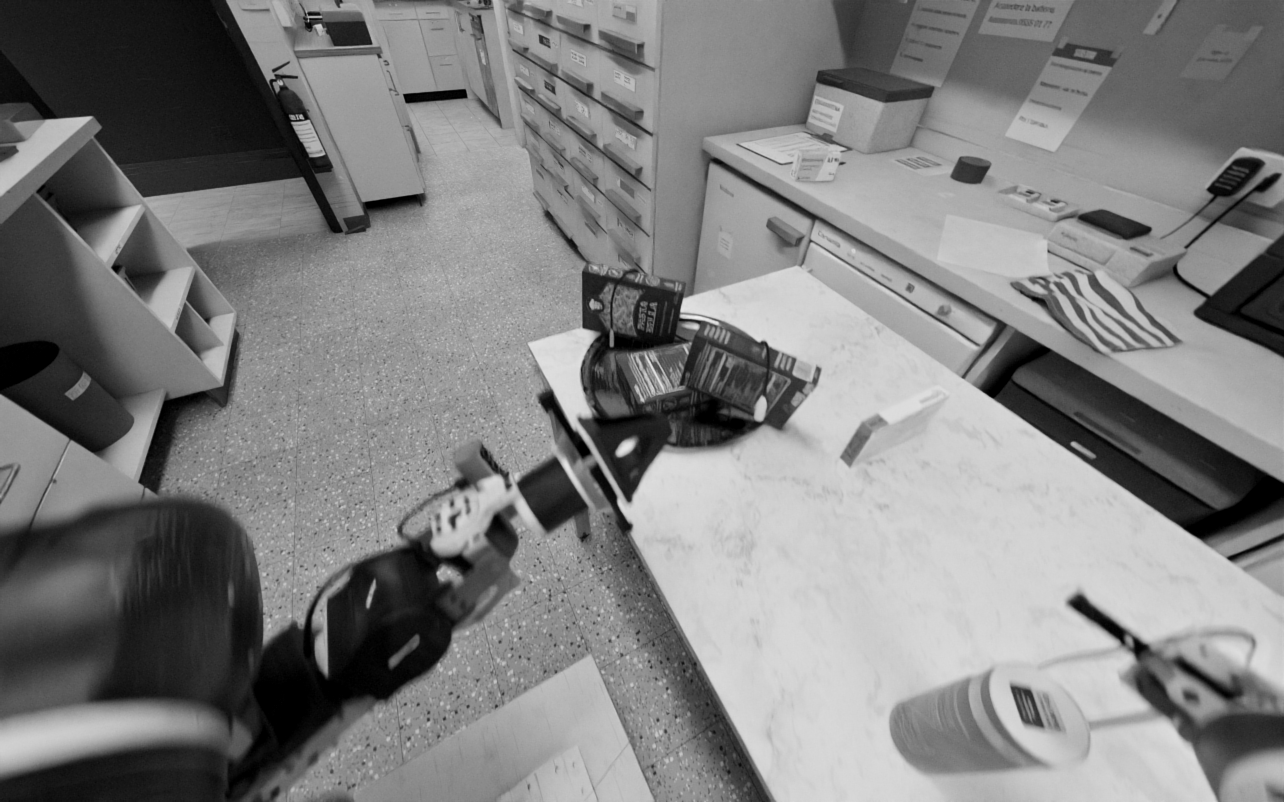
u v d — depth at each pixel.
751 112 1.558
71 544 0.146
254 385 1.894
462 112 4.839
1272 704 0.199
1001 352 0.939
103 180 1.587
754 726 0.456
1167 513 0.814
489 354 2.071
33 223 1.229
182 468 1.597
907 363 0.860
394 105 2.726
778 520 0.619
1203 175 0.971
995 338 0.937
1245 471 0.766
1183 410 0.677
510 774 0.676
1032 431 0.746
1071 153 1.149
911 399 0.661
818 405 0.776
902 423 0.653
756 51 1.422
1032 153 1.219
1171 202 1.025
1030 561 0.587
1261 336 0.753
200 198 3.165
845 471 0.680
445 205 3.186
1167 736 0.459
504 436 1.736
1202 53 0.919
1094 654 0.396
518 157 3.908
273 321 2.203
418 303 2.340
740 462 0.687
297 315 2.242
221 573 0.168
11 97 1.842
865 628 0.524
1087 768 0.439
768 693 0.476
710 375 0.687
